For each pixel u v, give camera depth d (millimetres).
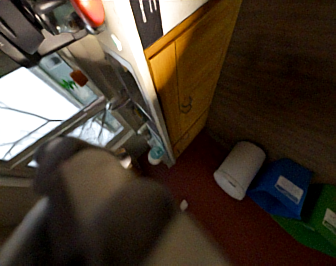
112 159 53
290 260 956
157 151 1399
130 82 812
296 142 860
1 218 824
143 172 1617
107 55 641
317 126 713
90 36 622
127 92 864
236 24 730
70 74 670
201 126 1473
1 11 288
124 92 939
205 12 463
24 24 321
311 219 779
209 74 768
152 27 323
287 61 648
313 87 631
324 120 674
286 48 624
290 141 888
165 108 591
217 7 475
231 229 1116
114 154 76
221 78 1029
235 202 1213
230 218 1157
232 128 1296
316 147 782
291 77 673
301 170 918
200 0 401
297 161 940
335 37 496
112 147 1301
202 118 1291
